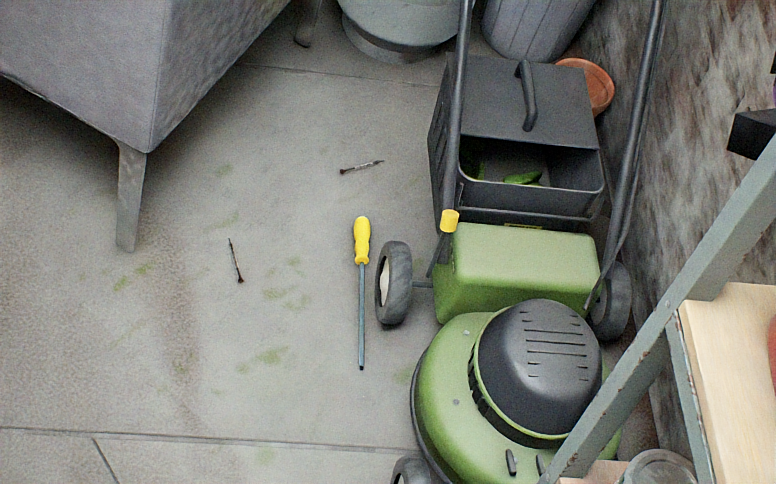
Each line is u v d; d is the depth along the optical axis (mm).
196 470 2250
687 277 1481
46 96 2246
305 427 2343
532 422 2192
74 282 2408
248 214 2583
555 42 2938
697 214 2415
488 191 2387
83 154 2578
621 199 2396
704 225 2404
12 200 2481
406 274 2404
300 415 2354
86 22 2063
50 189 2514
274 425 2331
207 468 2257
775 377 1434
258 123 2722
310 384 2395
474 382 2256
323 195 2652
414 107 2846
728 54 2360
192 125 2680
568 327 2235
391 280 2401
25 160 2539
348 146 2741
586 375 2198
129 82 2113
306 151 2708
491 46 2992
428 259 2618
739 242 1405
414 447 2369
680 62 2554
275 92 2782
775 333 1453
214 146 2662
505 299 2375
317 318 2480
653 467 1704
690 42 2515
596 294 2385
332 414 2370
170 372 2346
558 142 2452
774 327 1460
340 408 2380
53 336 2336
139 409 2291
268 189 2630
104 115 2203
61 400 2269
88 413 2266
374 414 2389
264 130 2715
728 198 2305
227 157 2653
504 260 2359
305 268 2540
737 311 1492
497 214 2447
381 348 2473
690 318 1471
